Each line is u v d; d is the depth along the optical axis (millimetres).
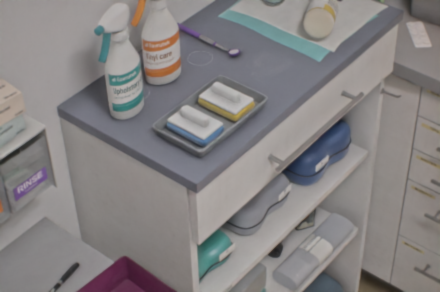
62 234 1813
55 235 1811
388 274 2644
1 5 1516
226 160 1612
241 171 1690
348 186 2367
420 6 2259
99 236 1925
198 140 1623
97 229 1913
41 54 1646
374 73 1990
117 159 1698
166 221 1705
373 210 2534
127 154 1661
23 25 1578
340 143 2167
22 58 1611
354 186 2352
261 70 1805
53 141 1778
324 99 1843
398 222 2492
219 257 1944
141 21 1837
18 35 1579
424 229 2438
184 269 1761
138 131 1675
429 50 2183
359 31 1900
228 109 1672
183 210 1643
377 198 2496
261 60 1831
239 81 1780
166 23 1702
